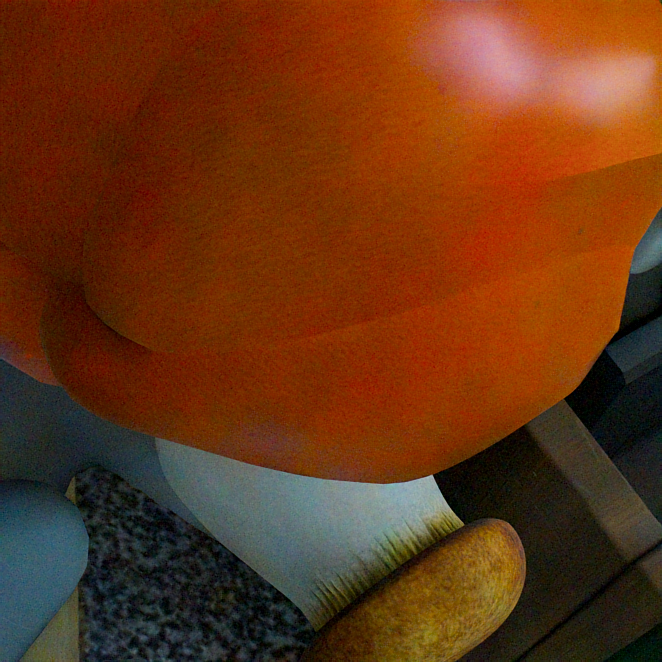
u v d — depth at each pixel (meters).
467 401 0.113
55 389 0.227
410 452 0.115
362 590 0.214
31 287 0.108
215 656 0.239
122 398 0.103
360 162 0.090
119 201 0.095
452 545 0.211
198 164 0.092
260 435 0.106
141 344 0.101
